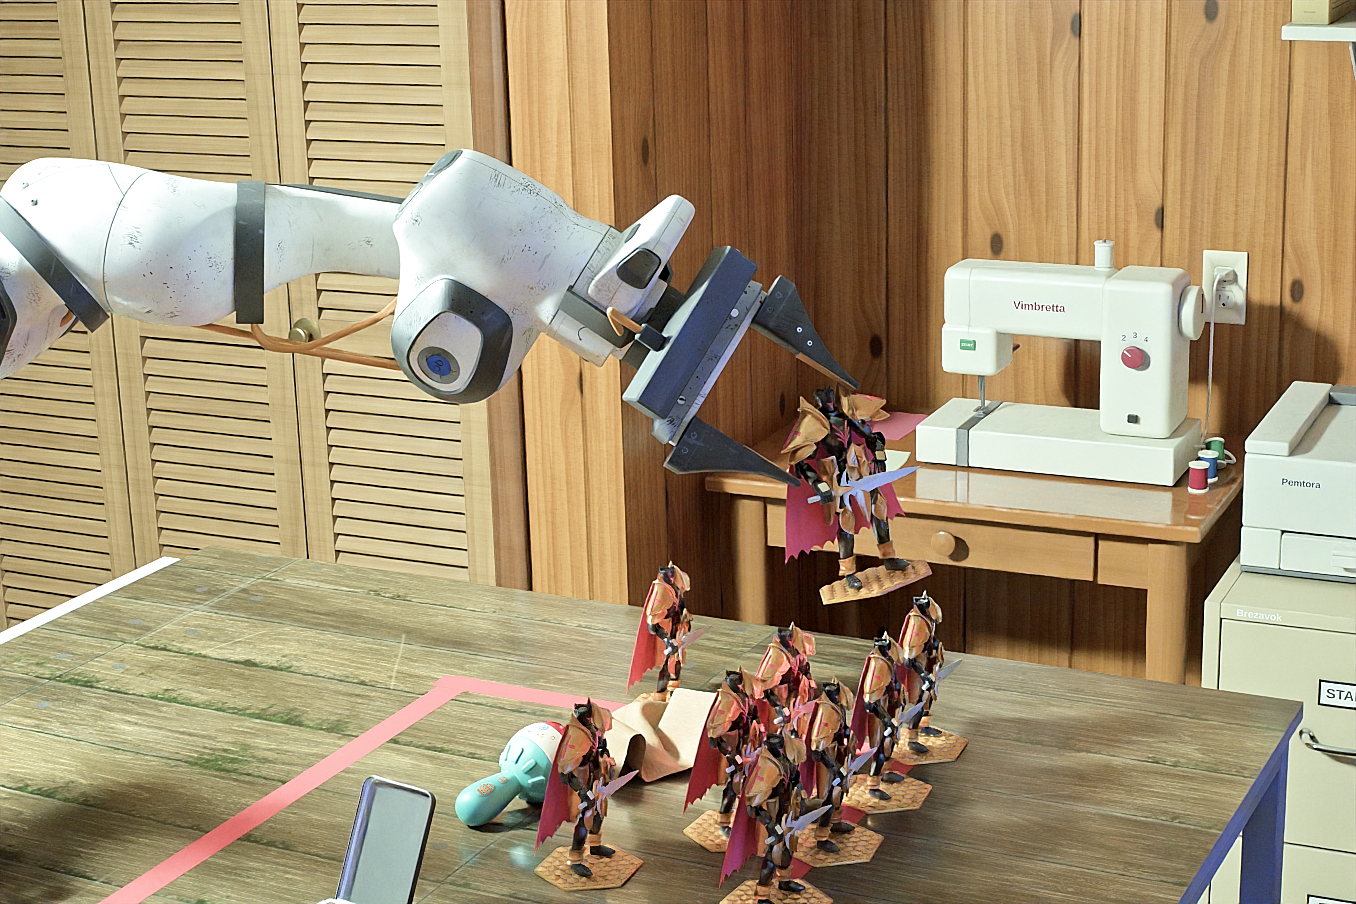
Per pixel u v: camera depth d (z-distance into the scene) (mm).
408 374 1675
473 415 3479
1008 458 3531
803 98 3874
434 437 3540
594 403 3371
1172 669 3357
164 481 3780
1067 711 2232
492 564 3533
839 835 1977
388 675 2375
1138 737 2166
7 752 2207
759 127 3718
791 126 3838
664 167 3413
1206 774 2081
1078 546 3374
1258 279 3662
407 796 1850
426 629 2503
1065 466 3496
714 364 1633
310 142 3492
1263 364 3693
